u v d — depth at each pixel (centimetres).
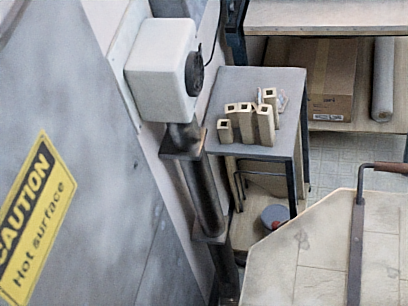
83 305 107.7
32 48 85.3
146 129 137.4
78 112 100.1
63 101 94.9
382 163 144.5
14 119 82.1
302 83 185.3
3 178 80.6
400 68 248.0
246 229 230.2
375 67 242.7
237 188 221.8
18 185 84.0
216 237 179.2
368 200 144.6
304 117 206.0
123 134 119.7
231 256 194.0
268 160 212.9
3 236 81.5
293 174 175.4
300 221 144.4
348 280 132.2
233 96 187.4
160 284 150.4
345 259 136.1
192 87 119.7
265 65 264.4
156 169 146.2
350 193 146.7
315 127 236.7
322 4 187.2
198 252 192.6
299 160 212.5
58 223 96.1
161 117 127.2
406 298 128.1
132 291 131.4
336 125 235.4
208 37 185.6
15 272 85.1
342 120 234.7
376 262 134.3
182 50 118.1
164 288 154.0
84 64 101.1
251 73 192.4
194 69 119.7
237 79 191.8
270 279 136.3
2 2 80.8
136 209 129.9
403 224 139.0
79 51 99.0
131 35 121.8
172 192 160.4
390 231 138.4
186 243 177.8
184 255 170.2
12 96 81.3
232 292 207.3
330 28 181.1
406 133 226.8
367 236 138.7
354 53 235.0
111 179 115.5
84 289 107.6
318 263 136.6
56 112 93.0
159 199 144.7
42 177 90.1
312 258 137.7
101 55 107.3
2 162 80.1
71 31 96.0
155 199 141.8
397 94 239.5
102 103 109.0
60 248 97.5
